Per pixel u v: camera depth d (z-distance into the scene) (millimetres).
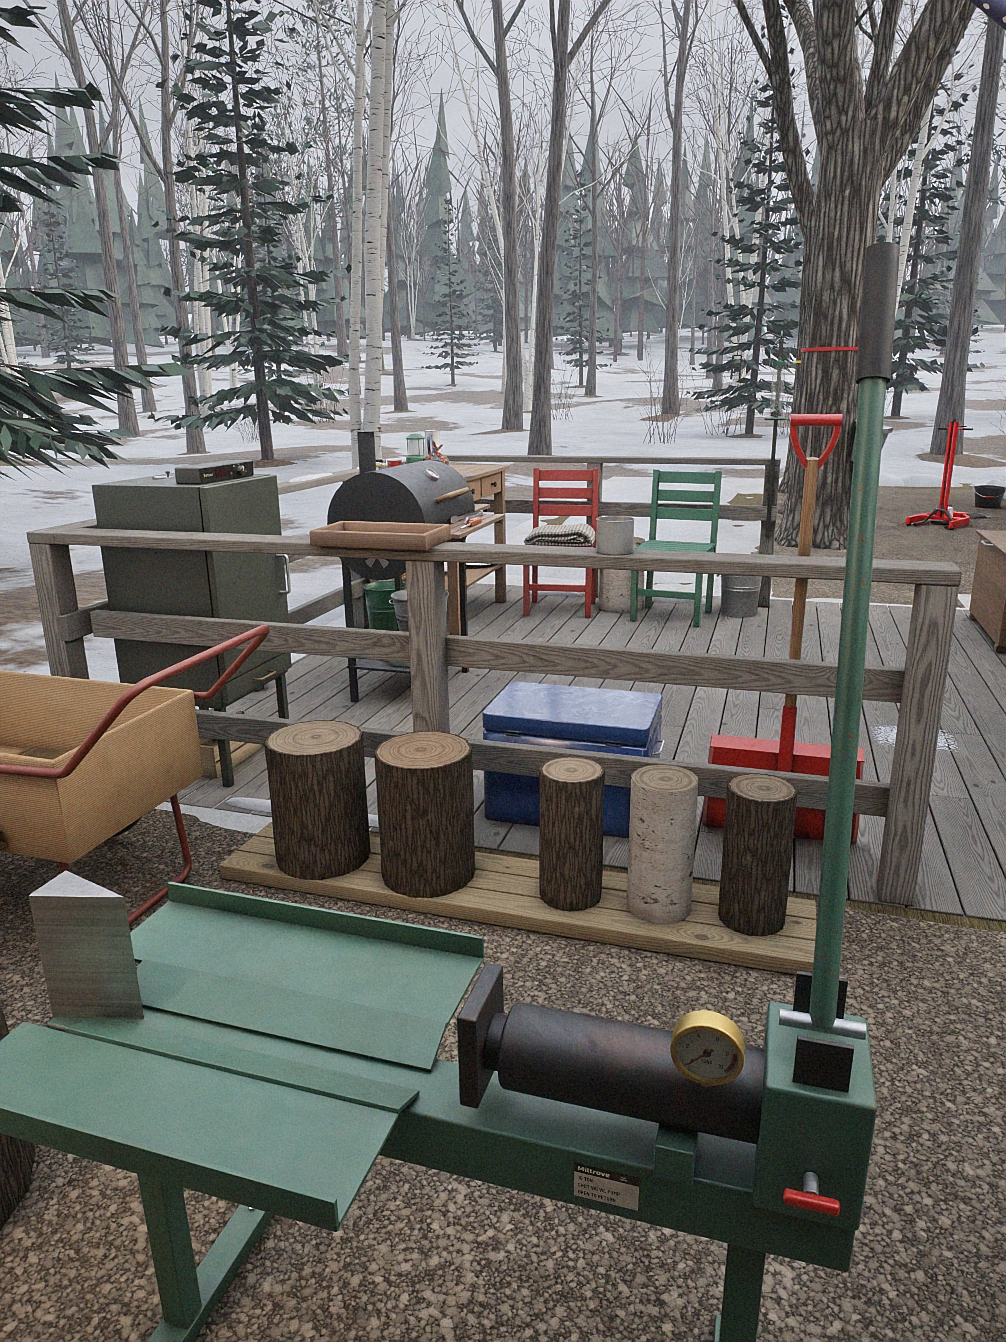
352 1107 973
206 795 3101
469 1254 1440
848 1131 816
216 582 2931
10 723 2691
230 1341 1309
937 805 2954
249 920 1321
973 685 4122
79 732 2617
